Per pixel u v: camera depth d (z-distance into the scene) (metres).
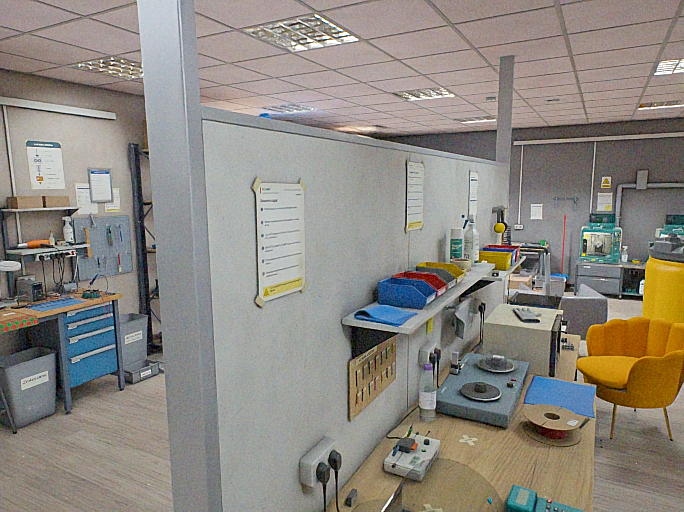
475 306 2.904
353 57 3.639
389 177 1.684
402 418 1.930
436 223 2.201
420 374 2.129
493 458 1.646
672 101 5.922
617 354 3.850
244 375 1.044
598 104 6.021
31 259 3.986
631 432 3.529
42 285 4.297
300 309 1.226
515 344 2.446
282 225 1.124
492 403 1.920
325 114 6.544
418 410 1.997
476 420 1.885
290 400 1.211
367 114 6.585
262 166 1.054
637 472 3.048
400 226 1.806
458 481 1.521
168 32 0.843
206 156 0.904
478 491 1.472
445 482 1.517
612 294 7.533
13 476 3.082
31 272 4.208
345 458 1.511
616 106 6.206
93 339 4.076
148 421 3.764
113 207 4.864
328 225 1.326
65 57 3.587
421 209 1.989
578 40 3.292
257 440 1.100
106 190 4.781
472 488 1.486
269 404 1.132
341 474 1.493
